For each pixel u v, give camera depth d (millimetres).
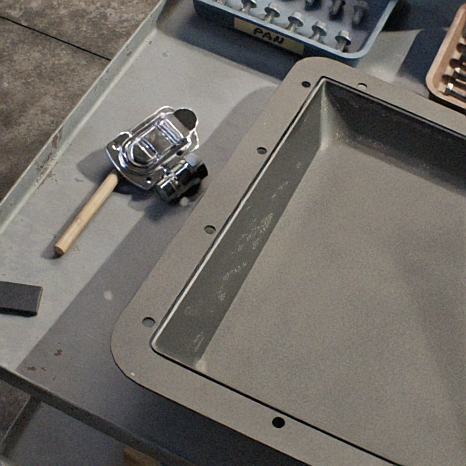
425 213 900
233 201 818
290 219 883
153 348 716
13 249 845
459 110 947
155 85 964
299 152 901
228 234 803
